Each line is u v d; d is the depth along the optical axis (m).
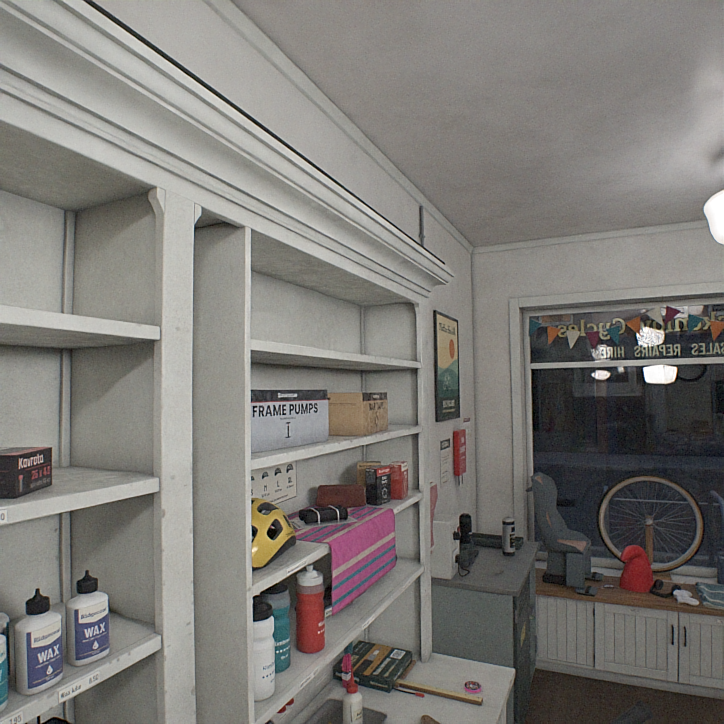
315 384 1.776
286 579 1.575
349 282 1.656
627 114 2.008
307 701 1.652
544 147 2.304
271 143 0.947
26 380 0.880
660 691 2.968
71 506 0.668
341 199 1.220
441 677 1.800
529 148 2.315
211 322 1.050
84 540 0.915
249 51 1.510
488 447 3.861
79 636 0.692
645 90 1.837
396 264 1.684
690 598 2.919
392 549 1.624
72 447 0.939
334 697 1.687
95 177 0.813
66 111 0.662
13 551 0.845
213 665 1.013
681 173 2.568
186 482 0.853
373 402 1.636
